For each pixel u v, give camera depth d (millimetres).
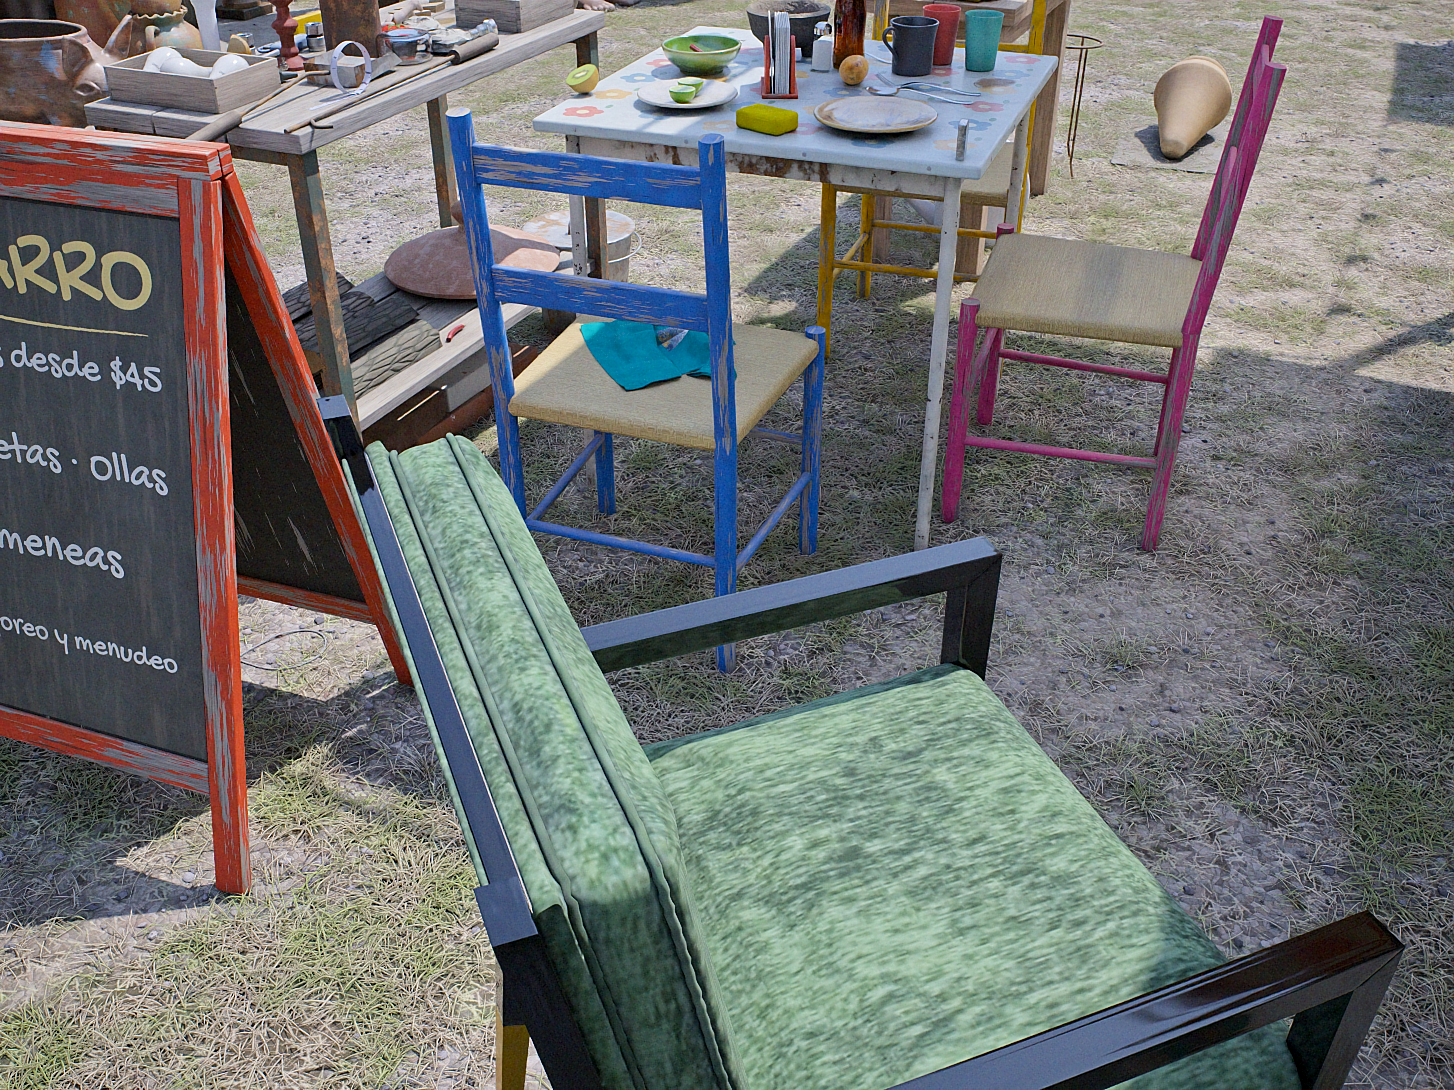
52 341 1625
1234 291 3540
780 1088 989
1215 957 1070
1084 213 4042
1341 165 4453
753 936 1092
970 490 2683
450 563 881
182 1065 1574
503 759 724
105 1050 1581
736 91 2340
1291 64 5608
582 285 1898
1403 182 4310
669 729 2083
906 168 2092
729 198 4141
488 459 2783
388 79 2304
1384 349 3222
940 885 1119
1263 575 2432
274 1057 1570
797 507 2630
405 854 1855
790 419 2935
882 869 1134
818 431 2343
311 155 2084
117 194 1525
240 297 1646
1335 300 3492
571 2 2725
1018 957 1056
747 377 2127
